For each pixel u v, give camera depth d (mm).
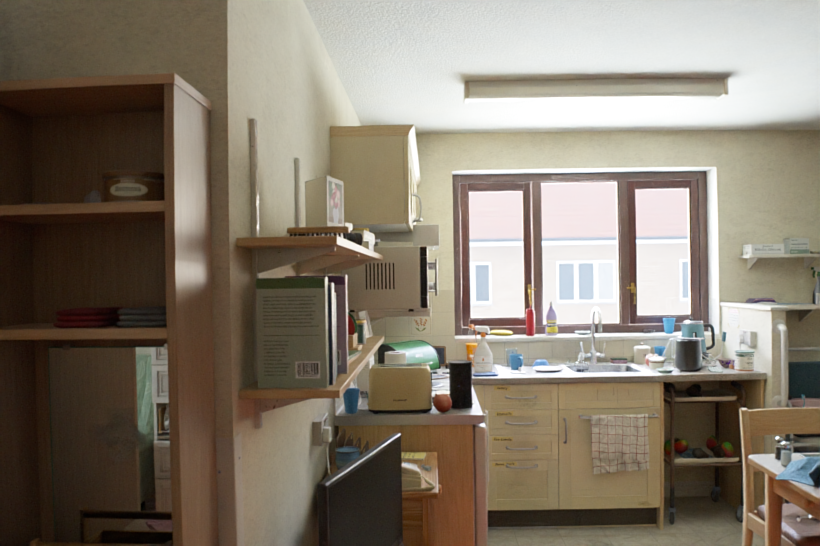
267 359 1465
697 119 4071
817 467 2175
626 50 2799
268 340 1465
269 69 1764
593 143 4398
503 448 3838
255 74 1620
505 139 4415
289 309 1462
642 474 3816
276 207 1830
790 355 4366
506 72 3099
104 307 1270
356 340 2263
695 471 4388
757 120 4097
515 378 3812
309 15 2370
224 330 1397
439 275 4431
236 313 1439
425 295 2830
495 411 3831
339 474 1700
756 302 4252
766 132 4364
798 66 3005
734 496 4131
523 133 4411
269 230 1747
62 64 1405
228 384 1397
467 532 2804
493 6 2327
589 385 3815
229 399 1397
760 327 3846
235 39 1452
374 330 4437
